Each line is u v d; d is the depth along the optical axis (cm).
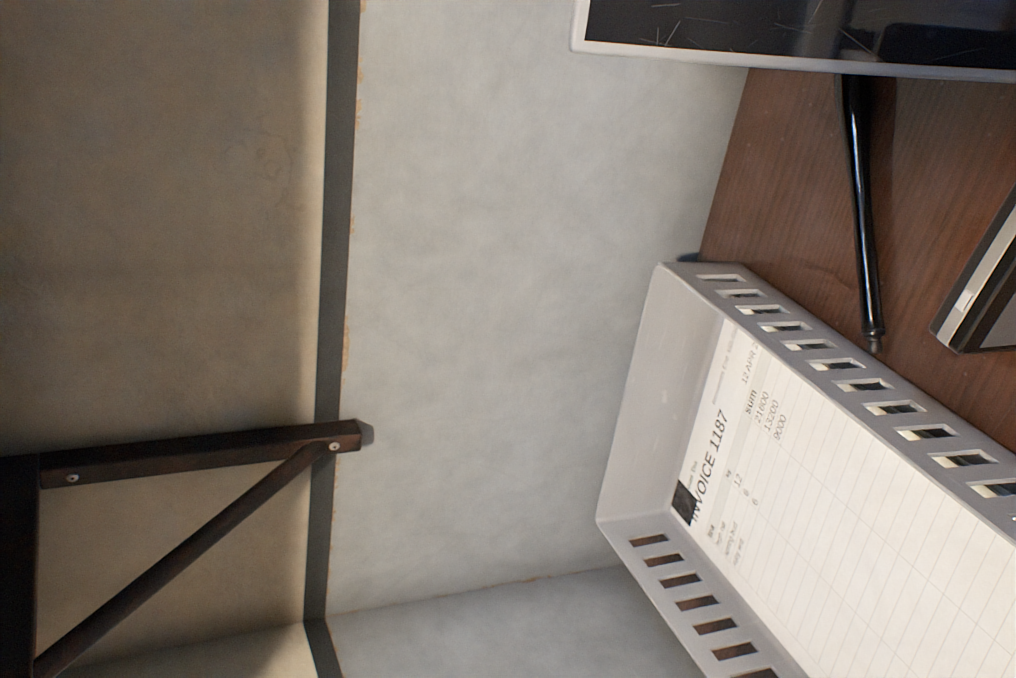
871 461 58.9
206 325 66.0
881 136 58.1
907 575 57.3
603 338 78.8
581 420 82.8
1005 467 50.0
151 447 68.2
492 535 86.3
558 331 76.8
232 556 77.3
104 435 67.8
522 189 68.9
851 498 60.7
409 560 84.3
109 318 63.4
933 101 54.6
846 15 42.0
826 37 42.3
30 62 54.4
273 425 72.1
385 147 63.7
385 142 63.5
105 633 54.9
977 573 52.9
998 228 42.6
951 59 43.1
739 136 70.0
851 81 57.8
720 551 74.0
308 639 82.0
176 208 61.1
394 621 84.7
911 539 56.7
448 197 67.2
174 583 76.7
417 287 70.1
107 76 56.0
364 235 66.5
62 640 53.3
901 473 56.9
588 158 69.5
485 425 79.3
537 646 84.1
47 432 66.2
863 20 42.1
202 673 78.1
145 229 61.2
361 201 65.1
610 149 69.7
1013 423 51.7
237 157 60.8
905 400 55.0
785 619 67.8
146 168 59.3
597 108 67.6
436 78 62.5
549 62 64.6
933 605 55.8
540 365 78.0
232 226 63.0
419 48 61.1
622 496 80.2
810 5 41.7
